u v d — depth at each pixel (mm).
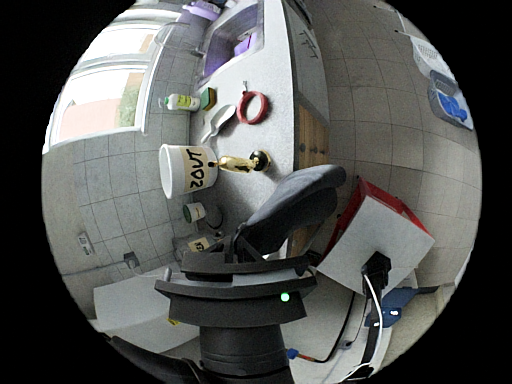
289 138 329
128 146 427
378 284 221
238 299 59
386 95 619
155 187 580
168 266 611
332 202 316
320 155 787
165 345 216
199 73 543
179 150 416
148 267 526
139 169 497
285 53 271
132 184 473
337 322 576
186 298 53
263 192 410
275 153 362
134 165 471
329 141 1046
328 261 503
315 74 579
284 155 346
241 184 463
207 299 56
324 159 892
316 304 822
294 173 301
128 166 445
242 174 452
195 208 639
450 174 294
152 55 384
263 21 262
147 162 528
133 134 436
